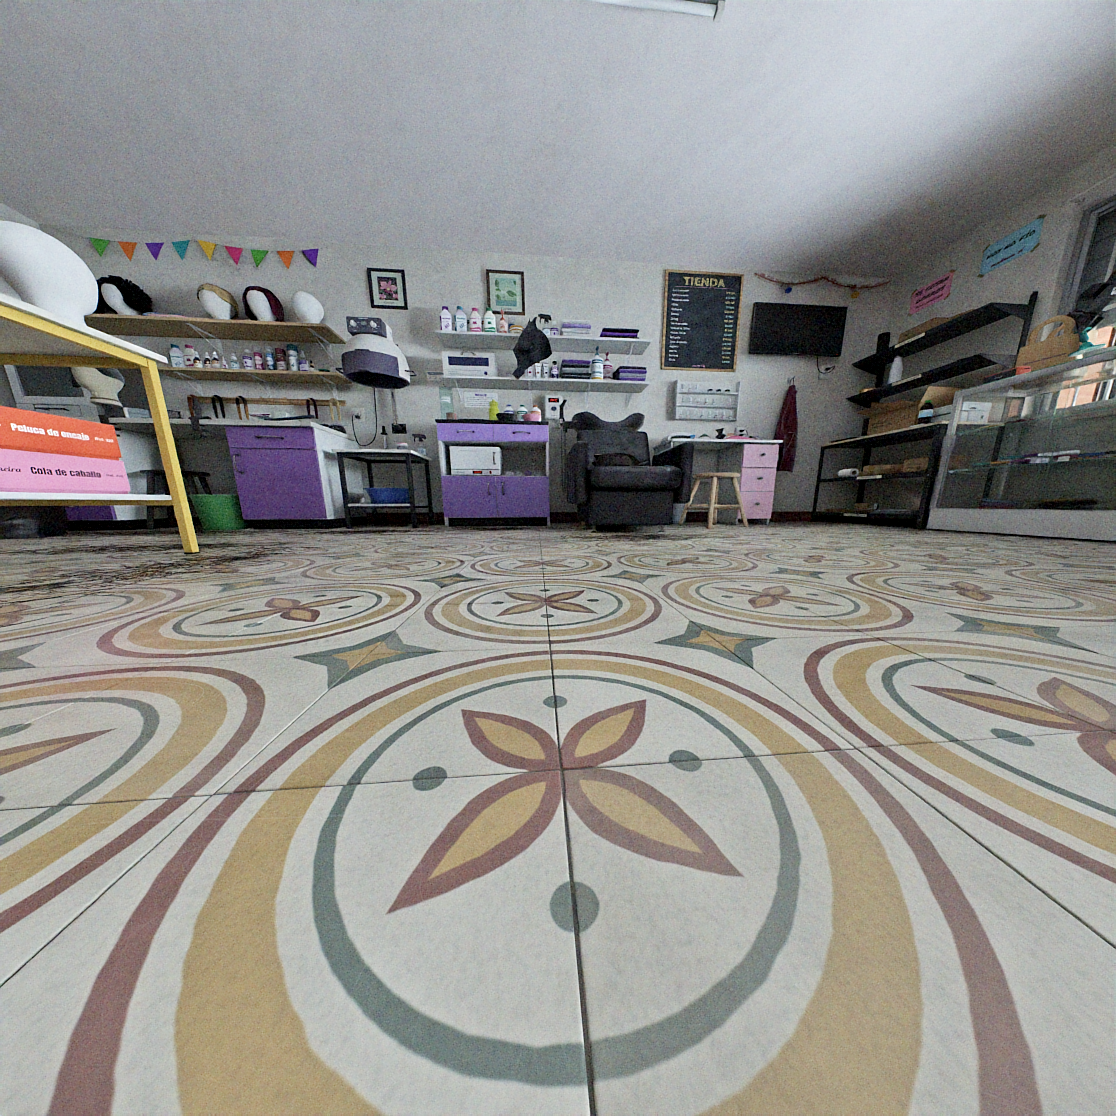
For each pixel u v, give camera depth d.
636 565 0.981
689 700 0.312
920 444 2.688
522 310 2.617
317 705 0.306
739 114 1.635
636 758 0.242
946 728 0.274
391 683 0.343
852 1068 0.109
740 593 0.679
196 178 1.955
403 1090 0.105
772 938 0.142
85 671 0.368
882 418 2.594
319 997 0.125
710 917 0.149
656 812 0.200
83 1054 0.112
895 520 2.882
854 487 3.177
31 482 0.853
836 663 0.384
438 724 0.279
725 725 0.277
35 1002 0.124
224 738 0.263
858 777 0.225
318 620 0.525
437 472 2.816
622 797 0.210
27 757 0.243
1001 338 2.209
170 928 0.145
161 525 2.449
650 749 0.250
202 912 0.151
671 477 1.850
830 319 2.767
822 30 1.344
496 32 1.349
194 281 2.410
